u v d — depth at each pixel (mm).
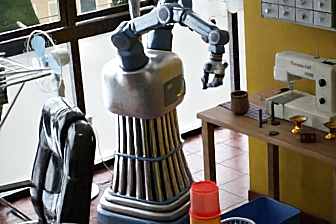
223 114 3737
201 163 5109
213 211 1894
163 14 3569
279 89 4036
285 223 3772
